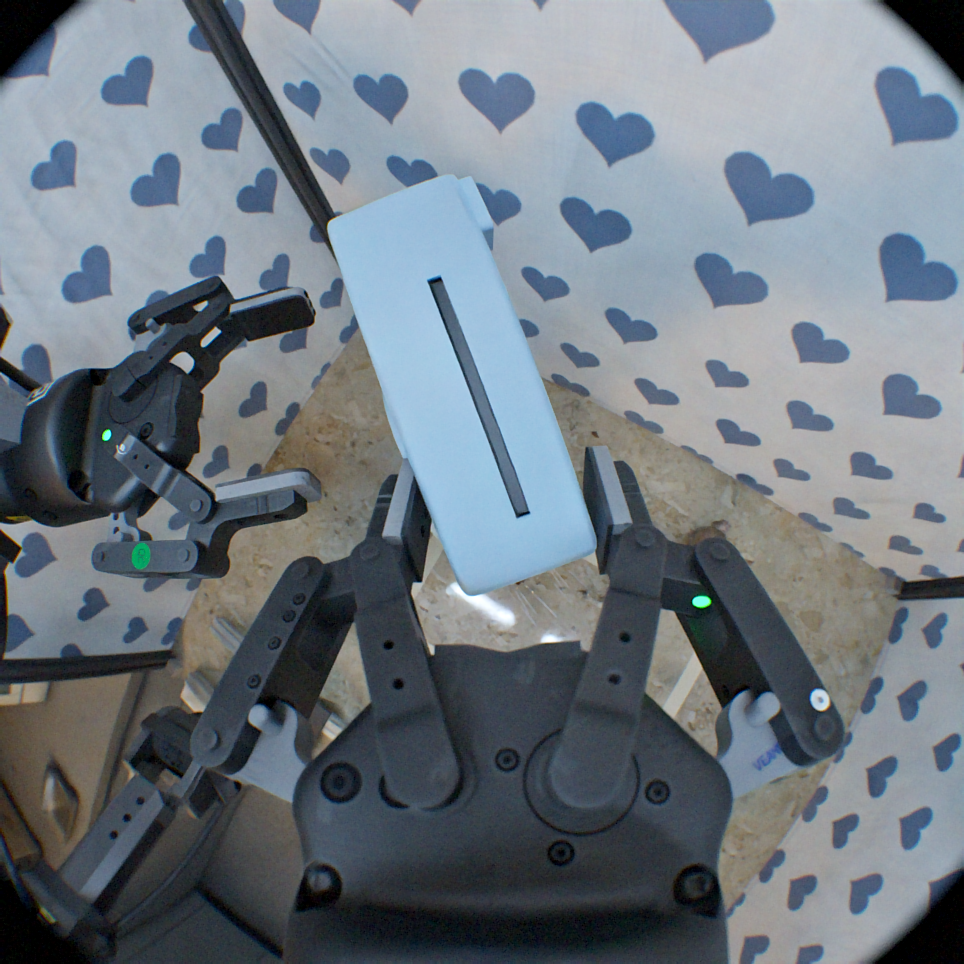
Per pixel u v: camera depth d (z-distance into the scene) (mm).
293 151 291
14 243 138
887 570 367
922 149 73
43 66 76
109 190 184
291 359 472
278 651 83
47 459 117
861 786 262
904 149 80
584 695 66
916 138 71
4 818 351
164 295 280
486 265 110
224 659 461
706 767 57
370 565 101
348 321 530
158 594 422
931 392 166
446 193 107
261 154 279
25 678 234
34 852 351
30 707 480
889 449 233
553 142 197
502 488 118
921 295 129
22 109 85
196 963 638
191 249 279
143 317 162
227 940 841
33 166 119
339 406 527
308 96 226
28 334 181
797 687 62
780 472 369
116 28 98
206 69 180
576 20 116
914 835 154
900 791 207
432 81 185
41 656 266
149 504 150
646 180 190
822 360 220
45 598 264
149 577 143
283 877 1101
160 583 420
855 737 319
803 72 84
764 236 175
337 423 521
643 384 390
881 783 238
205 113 209
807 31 66
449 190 107
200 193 254
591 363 411
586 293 316
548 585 440
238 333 178
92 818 416
